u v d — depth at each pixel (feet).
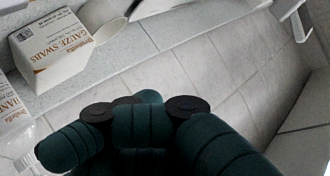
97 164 0.502
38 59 0.931
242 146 0.267
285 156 1.459
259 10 2.050
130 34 1.489
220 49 1.772
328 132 1.166
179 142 0.368
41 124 1.424
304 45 2.329
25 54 0.928
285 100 1.984
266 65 1.940
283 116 1.946
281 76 2.007
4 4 0.657
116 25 1.127
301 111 1.758
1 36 0.912
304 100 1.870
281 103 1.954
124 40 1.476
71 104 1.463
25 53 0.927
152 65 1.594
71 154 0.437
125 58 1.466
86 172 0.493
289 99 2.011
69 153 0.435
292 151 1.425
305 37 0.897
